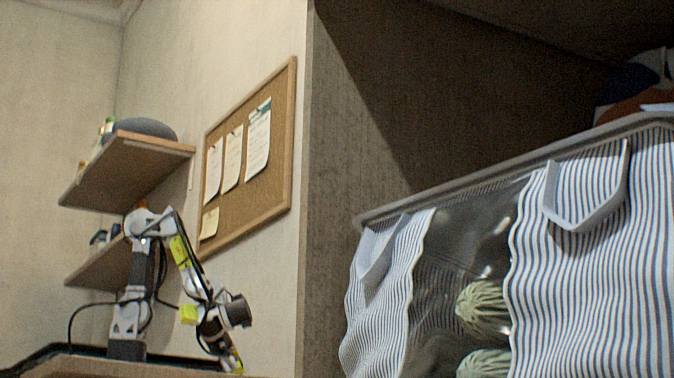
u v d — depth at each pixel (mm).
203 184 2924
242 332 2467
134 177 3321
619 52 1249
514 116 1171
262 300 2390
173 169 3233
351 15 1084
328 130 1019
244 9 2928
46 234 3950
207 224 2822
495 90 1167
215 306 1955
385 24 1106
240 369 1971
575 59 1266
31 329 3798
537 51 1230
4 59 4074
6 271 3815
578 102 1242
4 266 3816
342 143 1024
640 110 1105
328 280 964
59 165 4069
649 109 675
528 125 1179
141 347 1944
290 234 2313
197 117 3141
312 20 1055
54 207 4003
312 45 1043
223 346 1960
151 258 2038
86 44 4303
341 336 953
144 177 3318
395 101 1079
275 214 2385
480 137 1131
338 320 956
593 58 1263
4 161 3945
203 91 3137
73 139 4138
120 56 4374
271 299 2342
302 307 943
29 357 2415
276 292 2323
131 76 4096
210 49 3157
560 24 1184
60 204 3642
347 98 1045
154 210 3390
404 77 1097
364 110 1052
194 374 1753
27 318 3803
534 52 1226
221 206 2744
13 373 2370
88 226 4058
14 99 4047
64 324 3877
